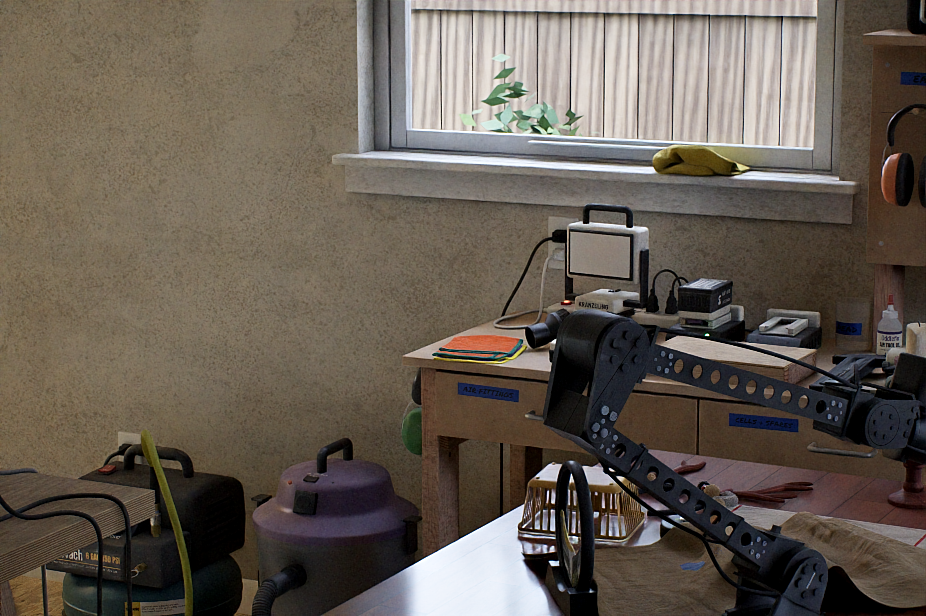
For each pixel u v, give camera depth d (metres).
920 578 2.818
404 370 4.705
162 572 4.486
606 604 2.728
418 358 4.056
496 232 4.540
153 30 4.856
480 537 3.102
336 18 4.630
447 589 2.867
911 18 3.846
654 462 2.250
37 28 5.005
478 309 4.593
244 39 4.747
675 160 4.295
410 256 4.648
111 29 4.909
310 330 4.800
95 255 5.043
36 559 2.696
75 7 4.945
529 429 3.976
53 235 5.090
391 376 4.723
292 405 4.858
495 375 4.257
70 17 4.956
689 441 3.829
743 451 3.784
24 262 5.145
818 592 2.372
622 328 2.168
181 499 4.567
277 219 4.790
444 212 4.590
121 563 4.529
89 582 4.594
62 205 5.062
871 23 4.089
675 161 4.276
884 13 4.074
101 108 4.960
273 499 4.506
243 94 4.774
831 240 4.201
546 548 3.048
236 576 4.698
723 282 4.126
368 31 4.657
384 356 4.722
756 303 4.296
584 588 2.740
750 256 4.285
